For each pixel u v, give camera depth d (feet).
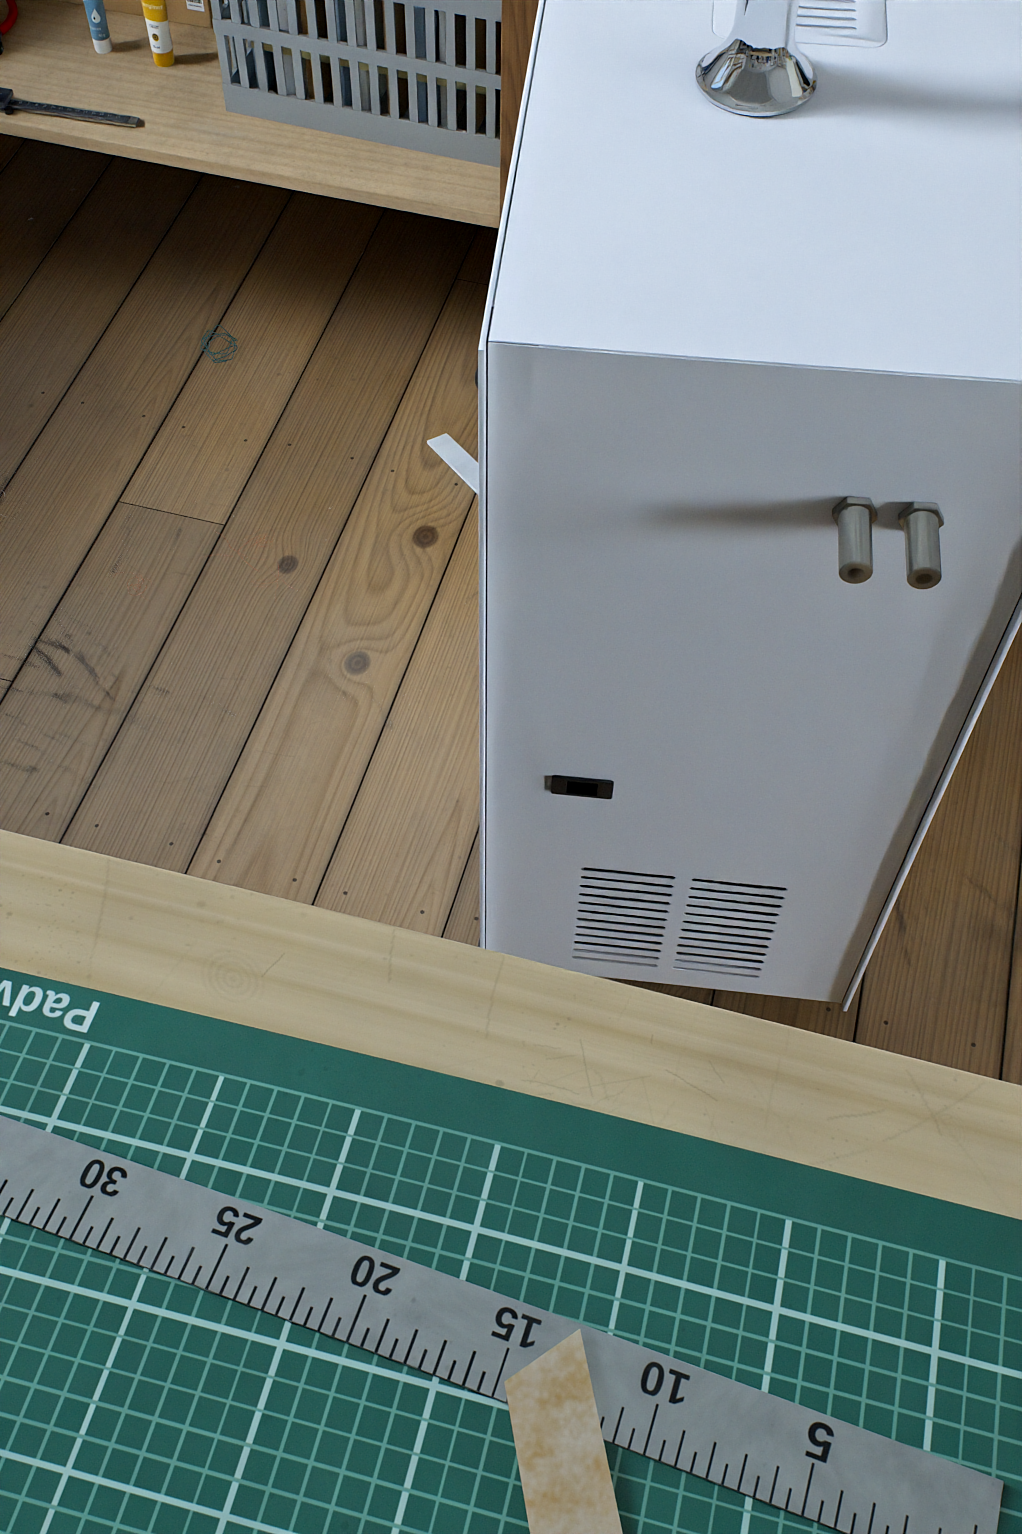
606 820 4.163
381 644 5.867
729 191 3.130
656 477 3.104
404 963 1.871
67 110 6.062
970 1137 1.756
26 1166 1.710
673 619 3.453
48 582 6.020
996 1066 4.912
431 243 7.233
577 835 4.242
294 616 5.940
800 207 3.102
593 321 2.904
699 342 2.873
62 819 5.400
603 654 3.581
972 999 5.044
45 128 6.032
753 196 3.121
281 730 5.630
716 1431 1.563
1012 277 2.983
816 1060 1.806
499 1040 1.815
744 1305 1.637
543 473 3.129
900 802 3.942
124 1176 1.705
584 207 3.097
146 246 7.189
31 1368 1.595
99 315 6.912
